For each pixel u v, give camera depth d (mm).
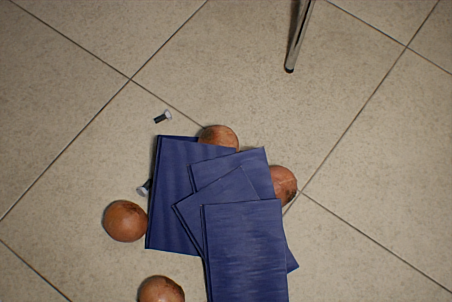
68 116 1229
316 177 1160
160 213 1088
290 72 1258
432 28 1309
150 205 1088
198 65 1275
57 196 1154
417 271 1074
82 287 1076
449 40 1295
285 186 1079
